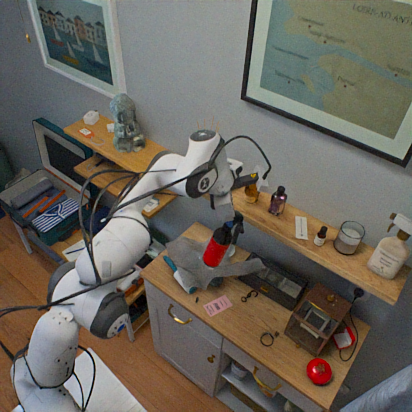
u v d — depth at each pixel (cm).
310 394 129.7
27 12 176.8
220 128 140.9
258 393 177.6
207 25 118.1
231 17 111.2
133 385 217.1
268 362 137.3
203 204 176.0
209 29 118.5
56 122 223.5
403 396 94.2
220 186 101.6
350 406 119.9
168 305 166.3
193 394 214.7
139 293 202.6
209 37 120.3
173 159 95.4
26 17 179.8
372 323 148.9
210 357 165.1
